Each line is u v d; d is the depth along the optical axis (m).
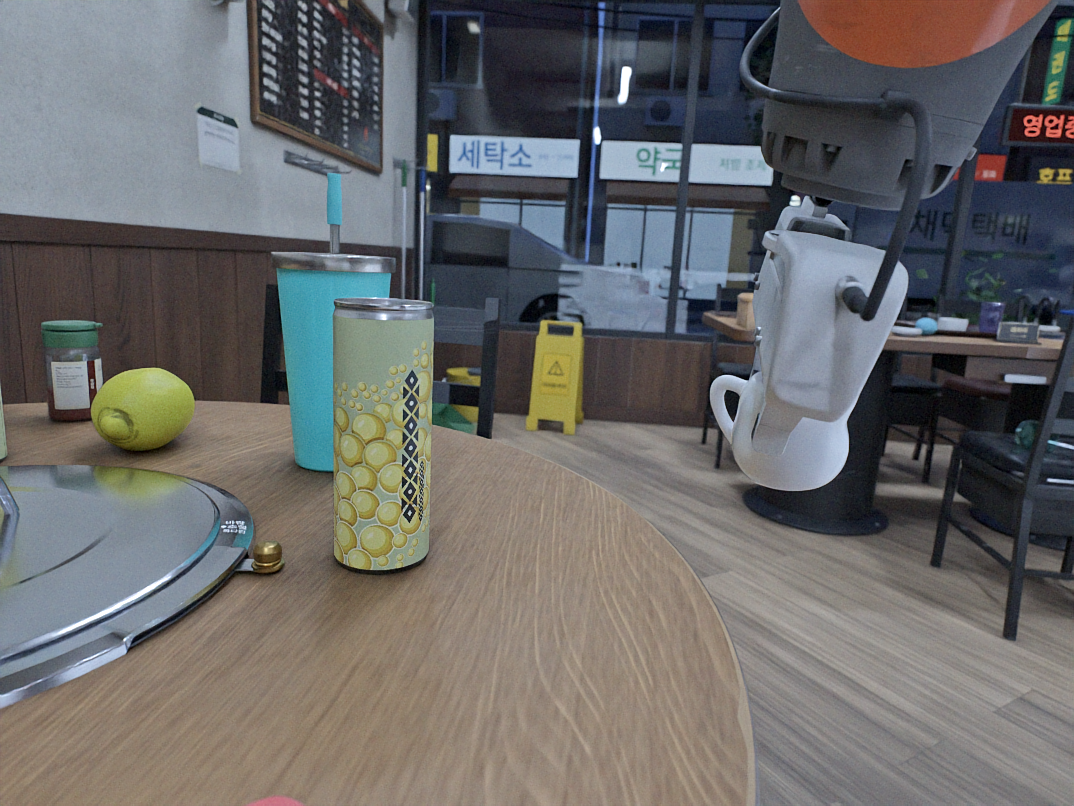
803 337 0.303
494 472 0.600
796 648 1.697
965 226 3.687
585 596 0.385
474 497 0.535
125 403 0.573
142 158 1.603
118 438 0.579
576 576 0.409
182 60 1.727
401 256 3.593
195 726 0.266
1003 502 1.895
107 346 1.532
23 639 0.296
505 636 0.340
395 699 0.288
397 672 0.306
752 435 0.389
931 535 2.499
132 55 1.547
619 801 0.240
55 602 0.326
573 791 0.243
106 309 1.521
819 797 1.217
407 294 3.918
